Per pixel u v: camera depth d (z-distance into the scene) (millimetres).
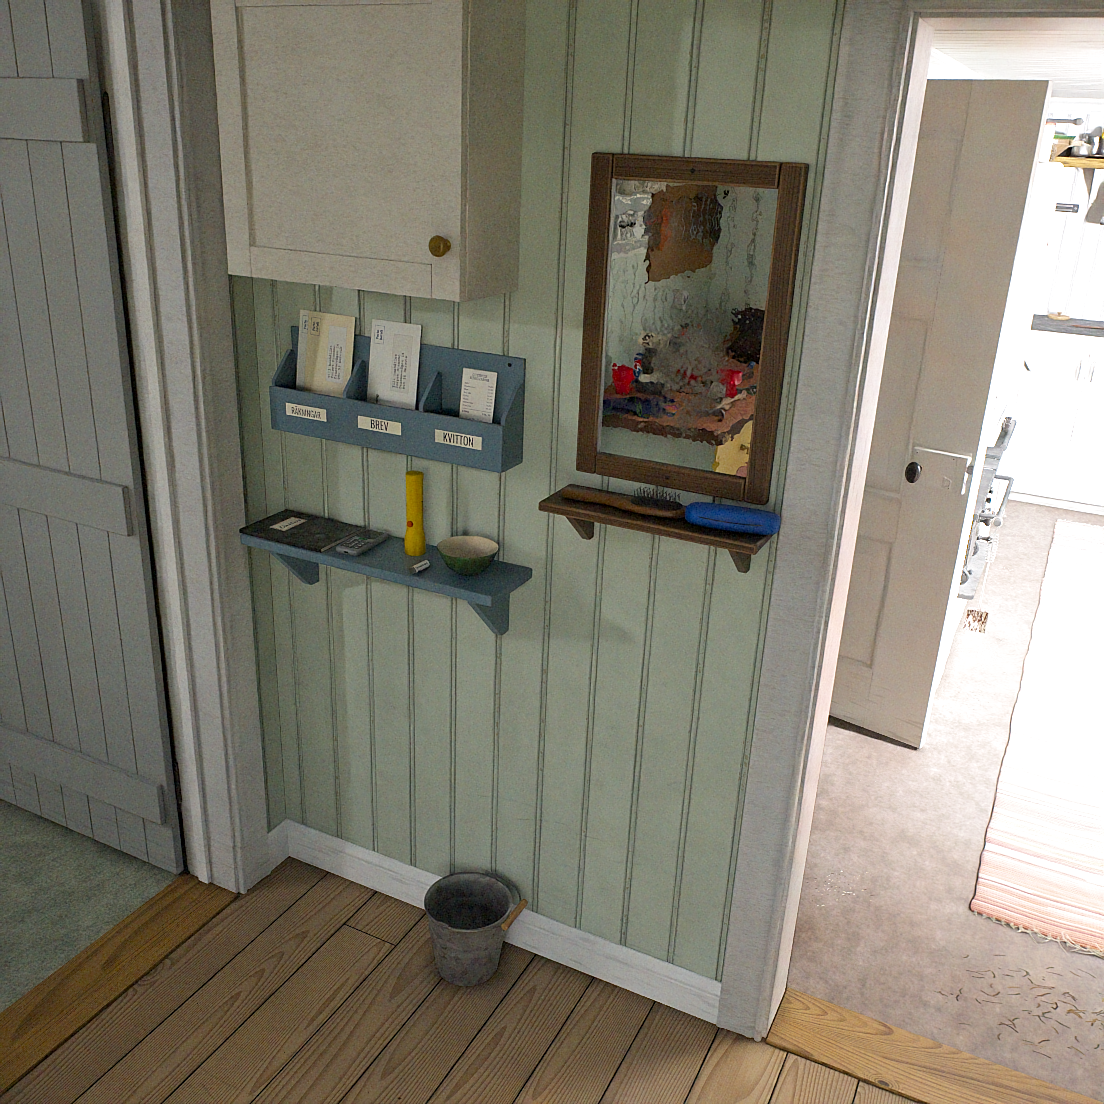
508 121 1769
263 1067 2085
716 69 1645
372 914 2504
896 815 2958
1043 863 2773
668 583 1969
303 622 2426
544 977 2340
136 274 2066
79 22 1899
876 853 2795
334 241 1833
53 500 2325
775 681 1915
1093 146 5366
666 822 2143
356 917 2492
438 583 2004
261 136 1832
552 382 1946
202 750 2436
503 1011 2244
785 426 1778
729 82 1642
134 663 2401
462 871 2449
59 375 2213
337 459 2231
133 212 2003
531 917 2385
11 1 1954
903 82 1530
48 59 1958
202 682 2360
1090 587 4559
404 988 2292
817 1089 2088
